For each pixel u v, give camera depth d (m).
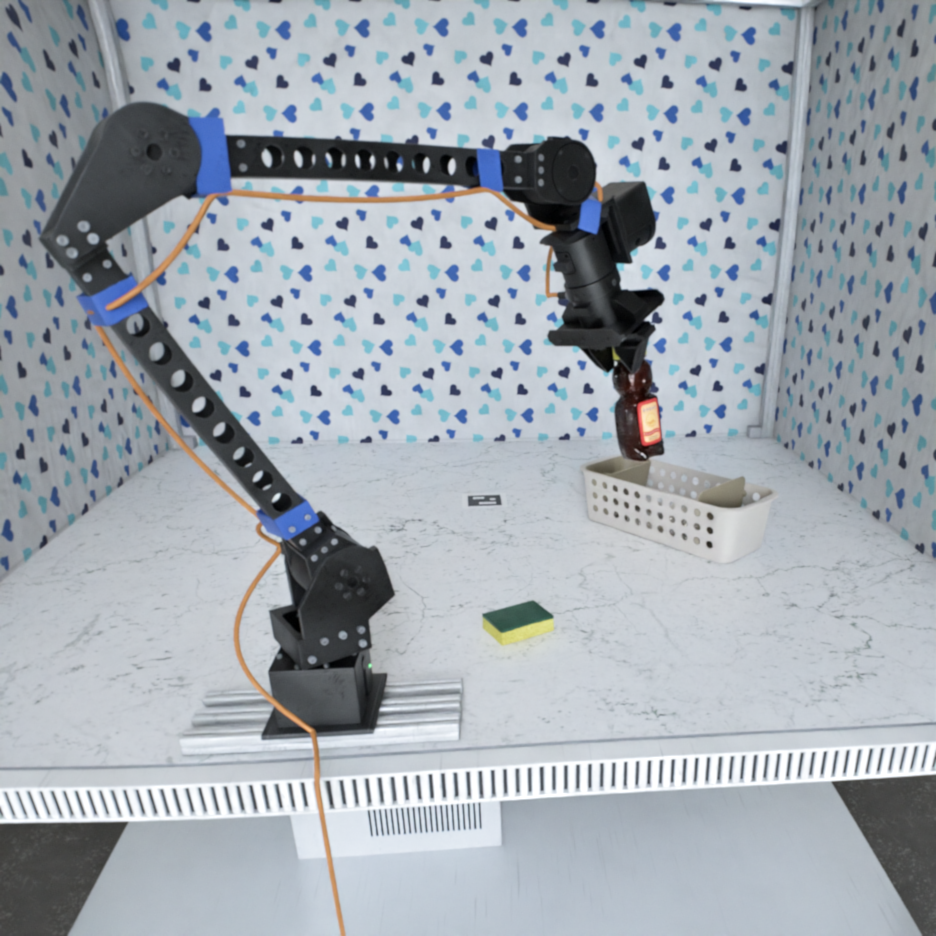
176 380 1.810
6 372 1.196
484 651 0.997
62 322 1.369
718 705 0.890
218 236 1.697
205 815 0.782
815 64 1.629
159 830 1.519
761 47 1.656
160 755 0.800
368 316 1.798
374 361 1.839
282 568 1.229
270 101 1.601
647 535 1.344
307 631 0.759
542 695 0.905
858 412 1.510
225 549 1.297
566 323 0.935
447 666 0.963
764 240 1.820
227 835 1.513
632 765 0.811
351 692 0.795
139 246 1.665
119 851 1.461
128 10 1.507
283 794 0.781
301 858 1.460
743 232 1.809
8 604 1.104
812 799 1.625
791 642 1.025
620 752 0.815
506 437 1.943
